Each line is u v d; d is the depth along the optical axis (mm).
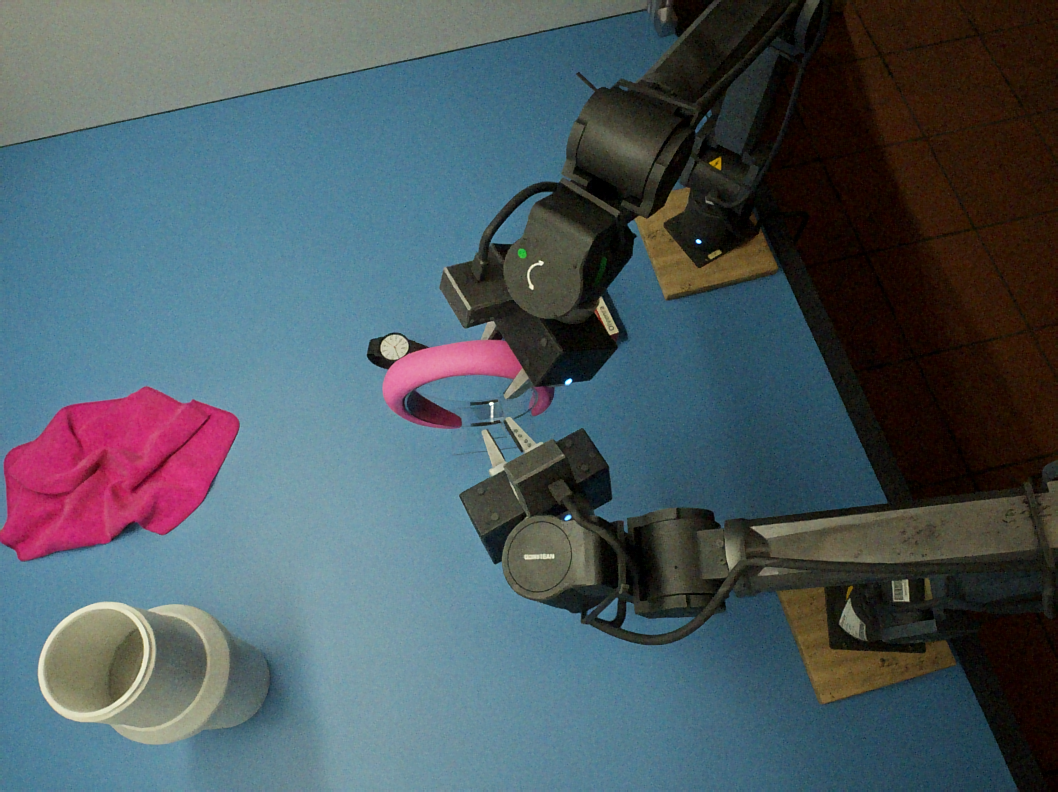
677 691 890
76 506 953
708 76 590
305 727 882
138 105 1188
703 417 1012
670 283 1068
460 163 1166
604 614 922
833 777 855
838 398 1019
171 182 1162
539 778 859
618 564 562
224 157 1177
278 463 998
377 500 978
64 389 1040
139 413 1014
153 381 1042
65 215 1143
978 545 526
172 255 1115
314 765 867
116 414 1013
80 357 1057
